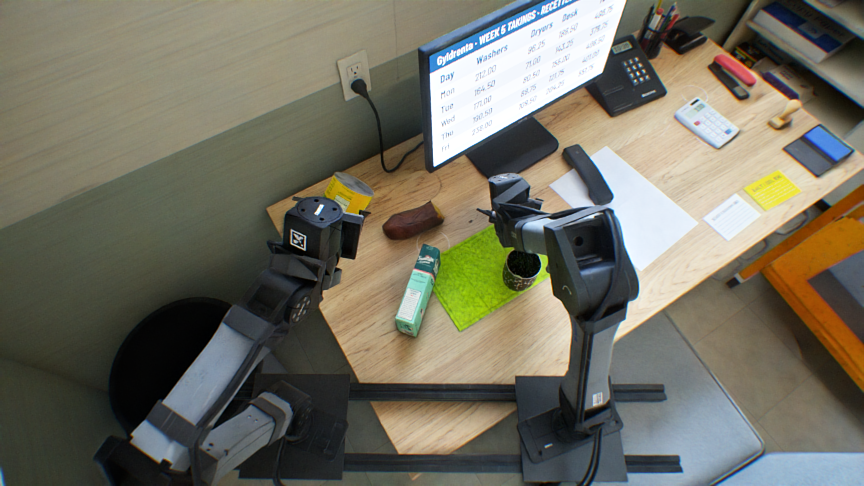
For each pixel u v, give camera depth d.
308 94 1.019
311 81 0.996
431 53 0.791
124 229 1.031
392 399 0.908
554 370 0.951
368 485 1.503
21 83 0.701
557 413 0.862
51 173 0.838
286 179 1.193
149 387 1.250
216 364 0.516
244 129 0.998
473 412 0.915
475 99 0.950
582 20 0.969
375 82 1.099
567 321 1.000
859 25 1.555
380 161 1.208
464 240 1.091
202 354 0.523
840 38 1.713
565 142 1.232
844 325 1.511
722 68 1.321
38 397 1.181
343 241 0.716
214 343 0.528
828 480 0.817
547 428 0.856
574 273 0.599
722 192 1.153
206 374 0.511
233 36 0.826
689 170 1.185
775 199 1.139
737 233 1.095
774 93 1.310
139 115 0.845
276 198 1.229
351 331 0.995
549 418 0.864
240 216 1.207
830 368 1.661
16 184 0.818
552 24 0.922
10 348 1.122
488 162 1.188
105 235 1.015
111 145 0.860
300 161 1.169
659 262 1.064
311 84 1.002
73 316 1.156
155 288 1.245
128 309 1.251
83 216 0.946
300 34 0.895
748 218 1.114
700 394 1.183
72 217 0.934
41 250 0.954
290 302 0.556
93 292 1.130
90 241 1.005
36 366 1.226
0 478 0.537
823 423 1.574
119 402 1.103
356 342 0.983
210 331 1.375
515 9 0.835
